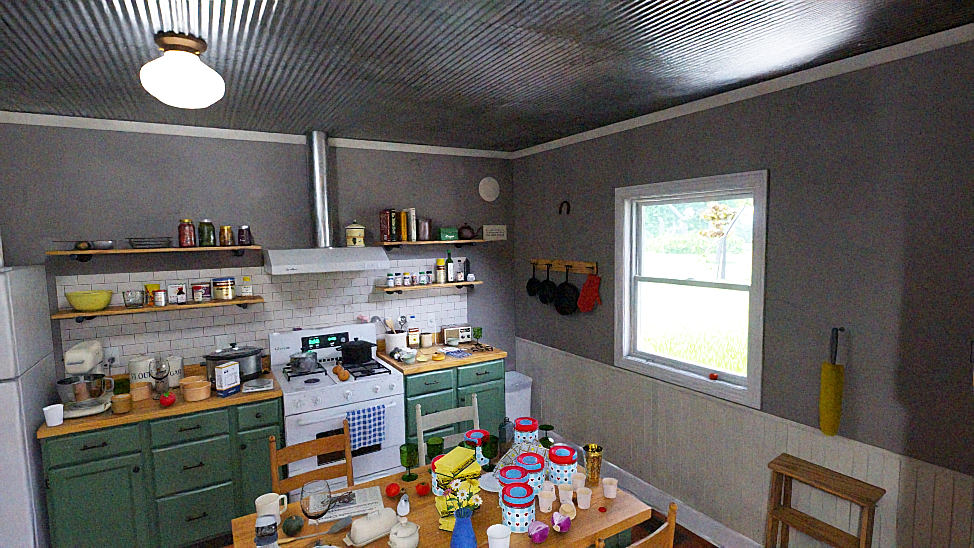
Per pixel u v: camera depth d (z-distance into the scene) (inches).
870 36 73.94
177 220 123.19
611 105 111.76
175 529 106.03
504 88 97.39
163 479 104.27
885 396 81.72
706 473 112.54
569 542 65.81
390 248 151.96
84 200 113.61
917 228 76.68
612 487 76.07
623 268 130.22
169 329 123.84
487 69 86.00
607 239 135.09
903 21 68.59
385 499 77.50
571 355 151.39
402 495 78.59
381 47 74.86
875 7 64.09
